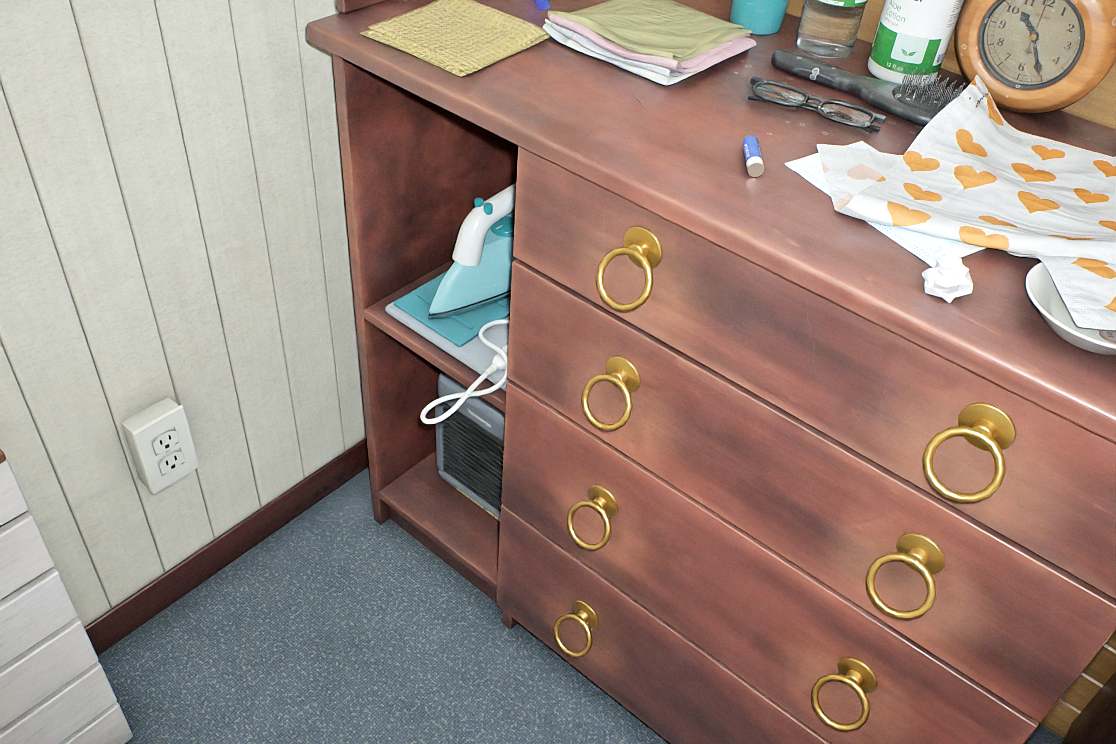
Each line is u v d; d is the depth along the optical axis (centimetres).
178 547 141.5
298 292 135.1
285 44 113.4
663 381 93.5
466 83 93.6
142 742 129.7
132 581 137.4
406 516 151.2
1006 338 69.5
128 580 136.7
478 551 146.4
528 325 103.4
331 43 100.3
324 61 119.0
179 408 124.0
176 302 119.4
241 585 149.1
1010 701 84.0
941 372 72.6
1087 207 83.8
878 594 88.3
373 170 117.8
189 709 133.6
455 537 148.0
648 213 84.3
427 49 96.8
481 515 151.6
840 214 80.5
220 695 135.4
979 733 88.3
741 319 83.1
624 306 86.8
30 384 109.0
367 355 134.6
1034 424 69.6
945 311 71.4
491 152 134.1
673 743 126.3
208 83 107.9
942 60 99.0
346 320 146.0
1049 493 71.5
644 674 122.7
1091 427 65.5
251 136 116.1
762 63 101.8
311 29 101.4
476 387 119.9
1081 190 86.1
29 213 99.1
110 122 101.2
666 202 80.8
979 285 74.2
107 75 98.4
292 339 138.8
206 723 132.3
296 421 148.5
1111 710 111.8
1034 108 94.9
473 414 138.8
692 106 93.3
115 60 98.3
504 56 97.9
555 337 101.3
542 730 134.9
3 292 101.1
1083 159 89.9
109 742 126.6
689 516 101.0
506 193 124.8
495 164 136.1
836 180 84.1
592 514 112.8
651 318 90.4
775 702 107.7
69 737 120.9
